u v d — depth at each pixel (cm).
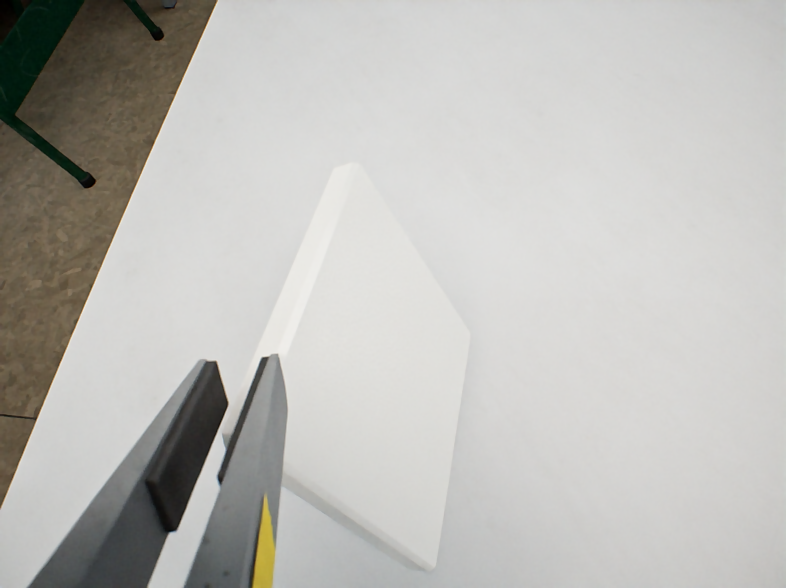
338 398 12.5
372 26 34.4
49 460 22.7
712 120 27.4
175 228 28.1
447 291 24.4
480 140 28.5
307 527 20.2
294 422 11.1
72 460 22.5
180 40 176.5
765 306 22.2
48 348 124.1
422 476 15.4
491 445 20.9
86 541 6.8
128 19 186.6
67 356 25.1
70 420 23.5
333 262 13.2
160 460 8.3
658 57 30.0
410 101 30.6
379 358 14.3
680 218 24.8
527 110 29.2
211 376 10.4
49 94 171.2
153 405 23.3
